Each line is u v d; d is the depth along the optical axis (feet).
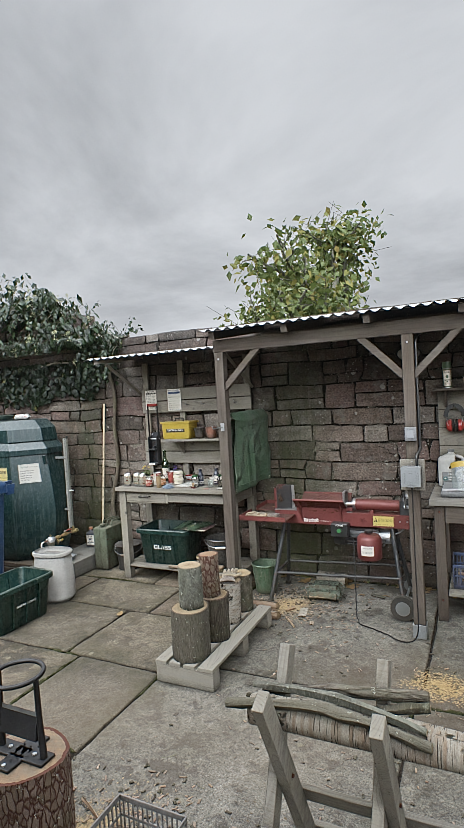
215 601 10.593
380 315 12.103
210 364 16.310
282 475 15.545
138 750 8.178
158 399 17.006
